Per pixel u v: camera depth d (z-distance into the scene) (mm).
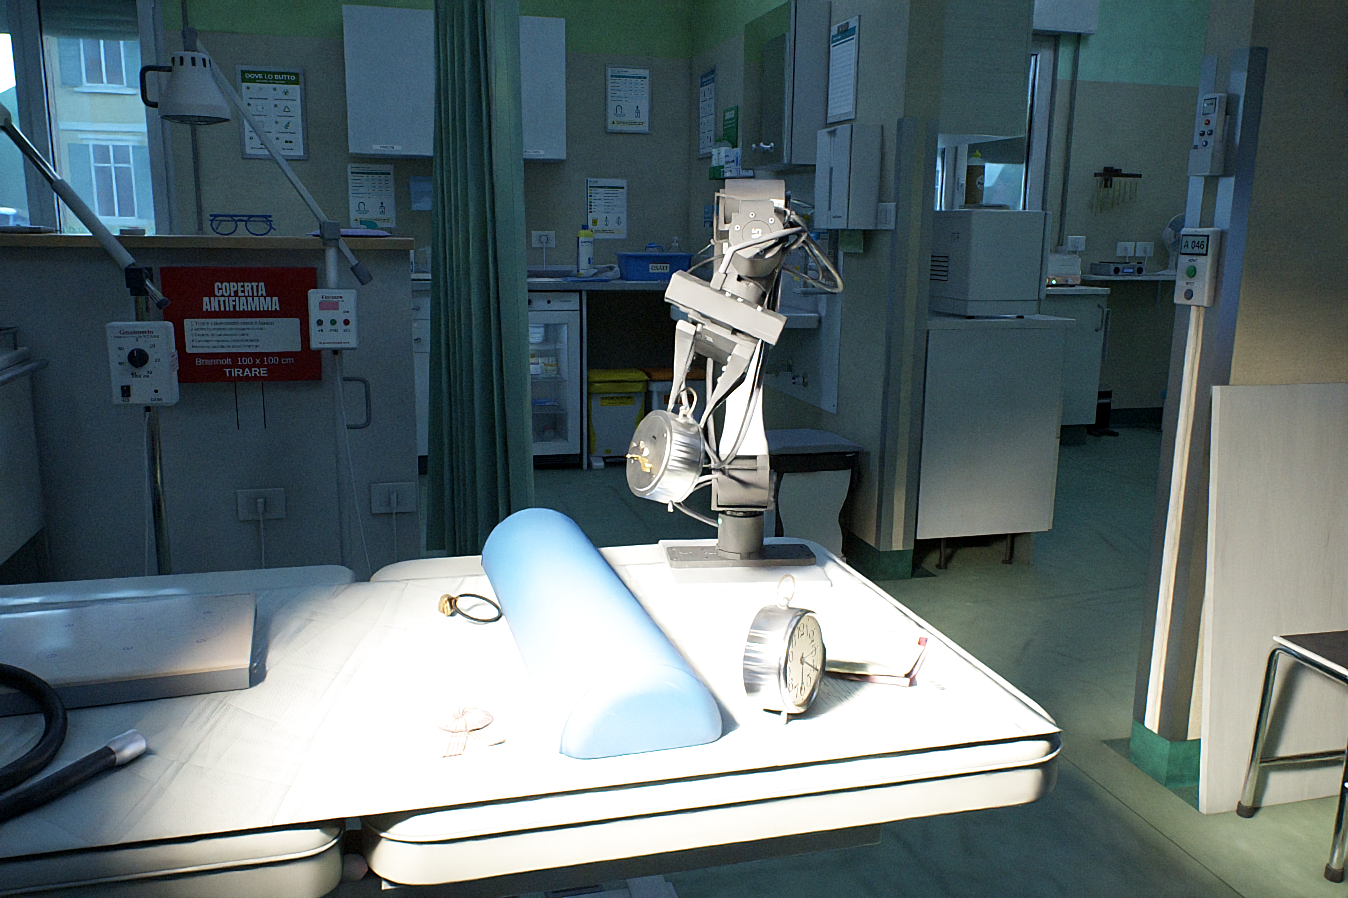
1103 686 2838
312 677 1113
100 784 896
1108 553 4020
